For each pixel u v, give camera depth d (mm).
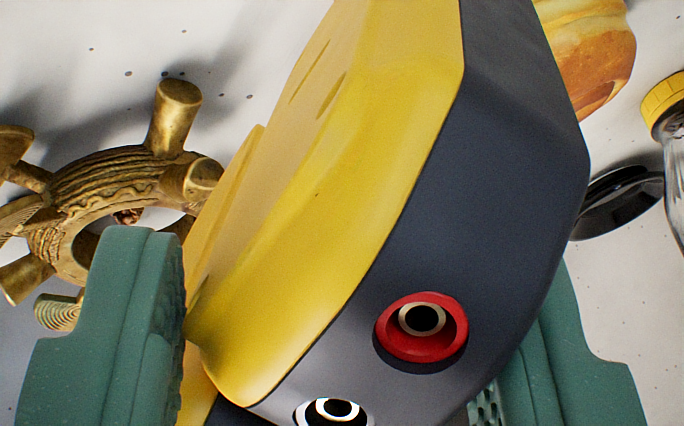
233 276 95
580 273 770
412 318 93
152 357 88
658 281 690
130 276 97
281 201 89
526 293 89
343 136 90
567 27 307
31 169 300
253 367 93
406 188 86
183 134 306
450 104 90
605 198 589
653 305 695
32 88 278
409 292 86
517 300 89
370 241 85
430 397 92
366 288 85
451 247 87
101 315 91
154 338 91
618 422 84
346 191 86
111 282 96
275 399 95
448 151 89
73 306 369
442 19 106
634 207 616
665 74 453
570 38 306
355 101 92
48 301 358
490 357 89
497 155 91
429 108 89
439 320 91
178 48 291
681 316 667
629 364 716
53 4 246
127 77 295
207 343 103
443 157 88
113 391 83
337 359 90
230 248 107
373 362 90
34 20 248
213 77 315
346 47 111
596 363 91
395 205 85
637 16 382
